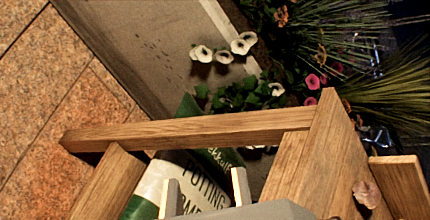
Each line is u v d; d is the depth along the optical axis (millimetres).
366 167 886
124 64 1354
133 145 1088
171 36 1179
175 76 1305
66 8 1250
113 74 1417
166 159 1124
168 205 269
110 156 1094
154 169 1106
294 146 780
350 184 817
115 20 1213
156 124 1042
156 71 1321
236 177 285
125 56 1321
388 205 970
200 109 1277
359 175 854
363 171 872
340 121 799
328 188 744
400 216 986
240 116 899
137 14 1162
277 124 825
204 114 1289
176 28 1149
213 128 918
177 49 1211
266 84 1172
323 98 779
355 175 838
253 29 1208
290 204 232
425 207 922
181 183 1129
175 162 1132
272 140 855
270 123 837
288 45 1193
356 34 2479
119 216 1107
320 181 722
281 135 832
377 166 879
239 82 1189
